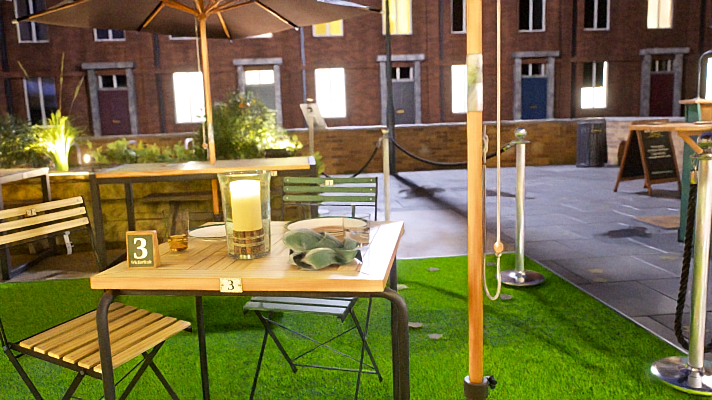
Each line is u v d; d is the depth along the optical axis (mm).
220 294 1346
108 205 5328
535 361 2521
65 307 3493
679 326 2333
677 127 3831
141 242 1410
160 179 4180
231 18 5288
